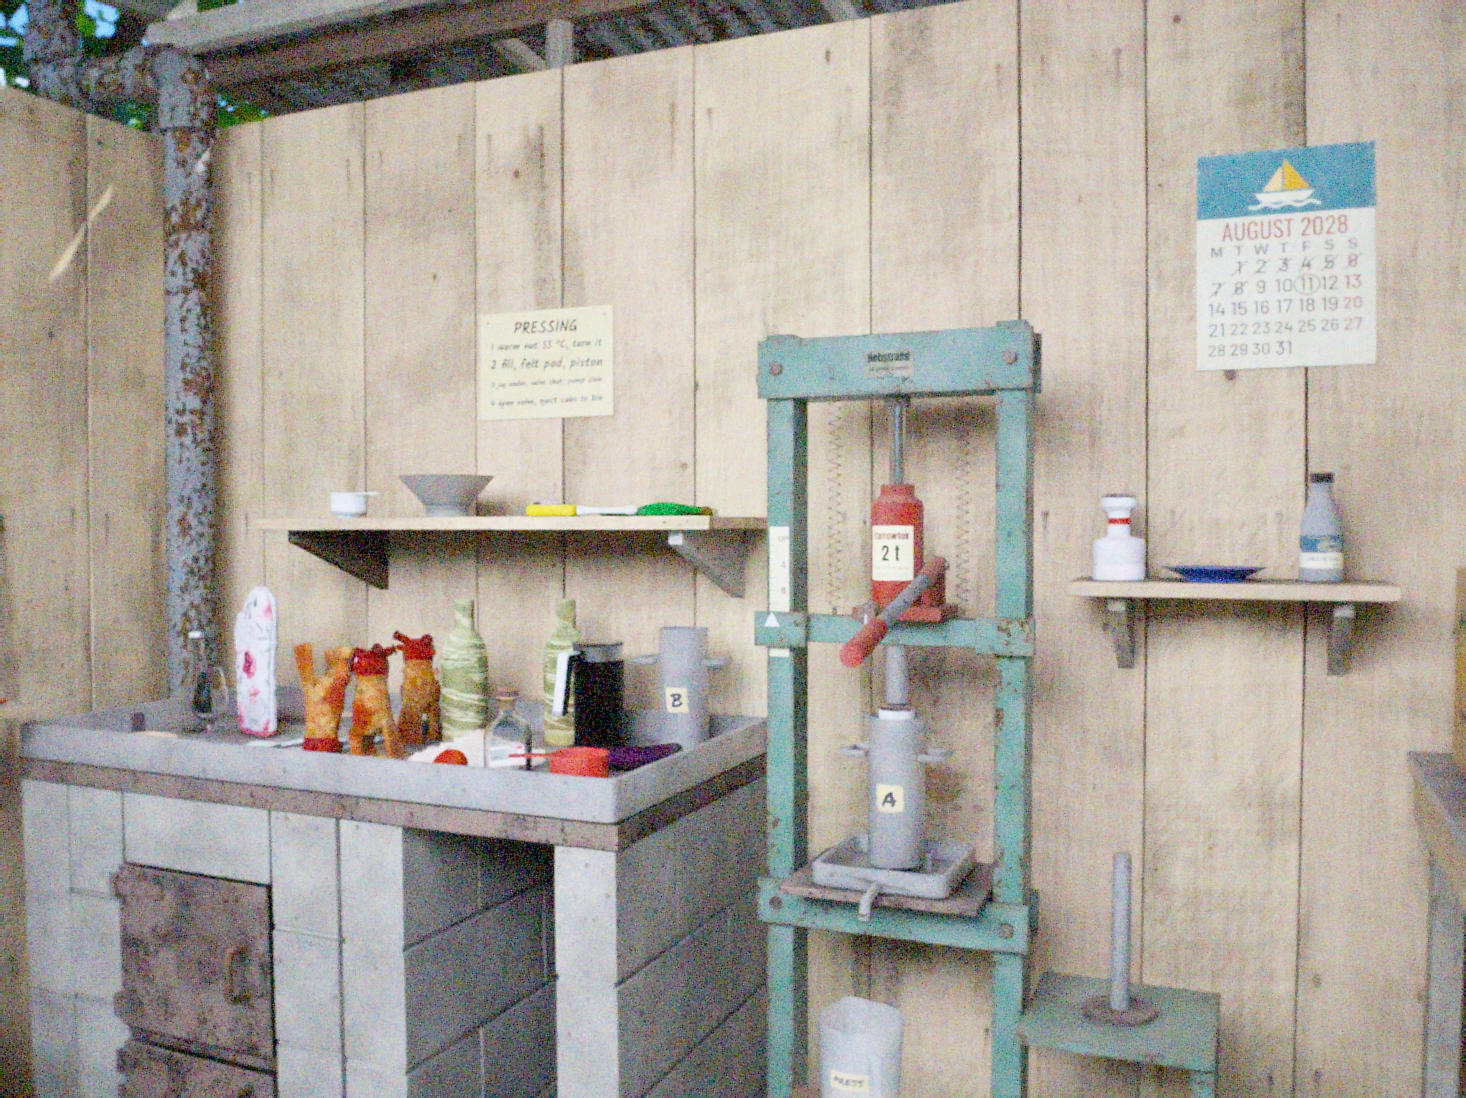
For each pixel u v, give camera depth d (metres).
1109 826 2.142
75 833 2.216
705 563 2.221
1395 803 1.966
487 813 1.863
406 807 1.921
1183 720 2.090
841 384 1.962
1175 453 2.085
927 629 1.936
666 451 2.453
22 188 2.603
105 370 2.809
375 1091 1.967
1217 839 2.073
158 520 2.955
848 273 2.299
